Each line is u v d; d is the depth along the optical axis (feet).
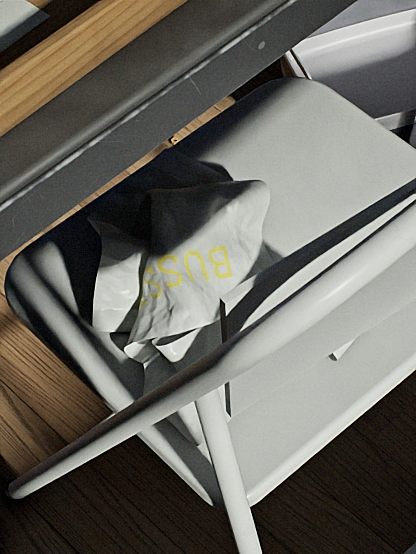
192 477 3.561
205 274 3.785
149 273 3.763
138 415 3.273
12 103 3.028
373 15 6.349
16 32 3.221
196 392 2.878
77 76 3.148
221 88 3.330
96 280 3.795
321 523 5.062
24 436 5.334
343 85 6.233
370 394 3.687
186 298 3.705
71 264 3.984
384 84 6.226
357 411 3.671
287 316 2.538
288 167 4.171
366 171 4.148
